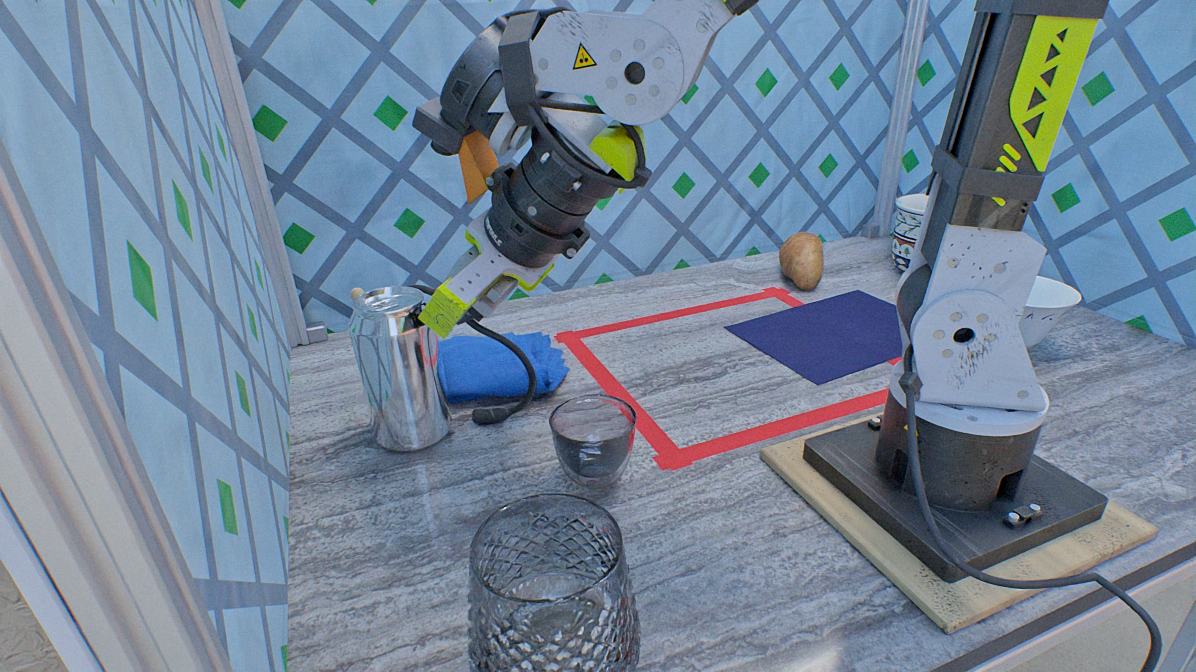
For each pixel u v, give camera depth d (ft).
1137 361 2.124
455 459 1.761
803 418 1.887
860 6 2.785
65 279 0.637
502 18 1.288
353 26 2.098
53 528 0.481
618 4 2.391
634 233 2.809
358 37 2.115
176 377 0.925
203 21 1.894
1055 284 2.220
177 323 0.990
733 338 2.348
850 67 2.890
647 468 1.704
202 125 1.576
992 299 1.239
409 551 1.465
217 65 1.949
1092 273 2.444
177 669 0.570
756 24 2.634
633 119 1.228
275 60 2.054
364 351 1.635
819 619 1.275
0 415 0.439
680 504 1.578
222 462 1.074
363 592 1.365
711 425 1.869
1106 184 2.338
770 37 2.681
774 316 2.497
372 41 2.135
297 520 1.565
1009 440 1.326
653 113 1.216
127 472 0.525
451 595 1.352
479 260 1.441
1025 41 1.050
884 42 2.906
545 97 1.402
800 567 1.393
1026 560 1.351
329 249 2.349
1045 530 1.369
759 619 1.279
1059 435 1.782
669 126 2.668
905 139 3.099
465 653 1.229
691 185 2.822
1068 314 2.447
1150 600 4.673
